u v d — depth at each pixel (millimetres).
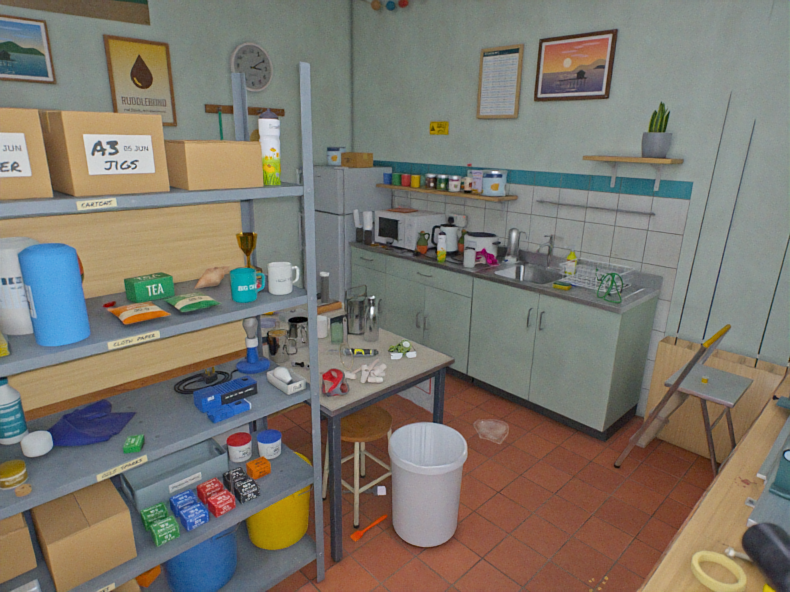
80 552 1371
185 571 1707
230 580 1830
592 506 2460
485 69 3594
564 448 2923
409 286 3838
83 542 1371
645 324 3005
